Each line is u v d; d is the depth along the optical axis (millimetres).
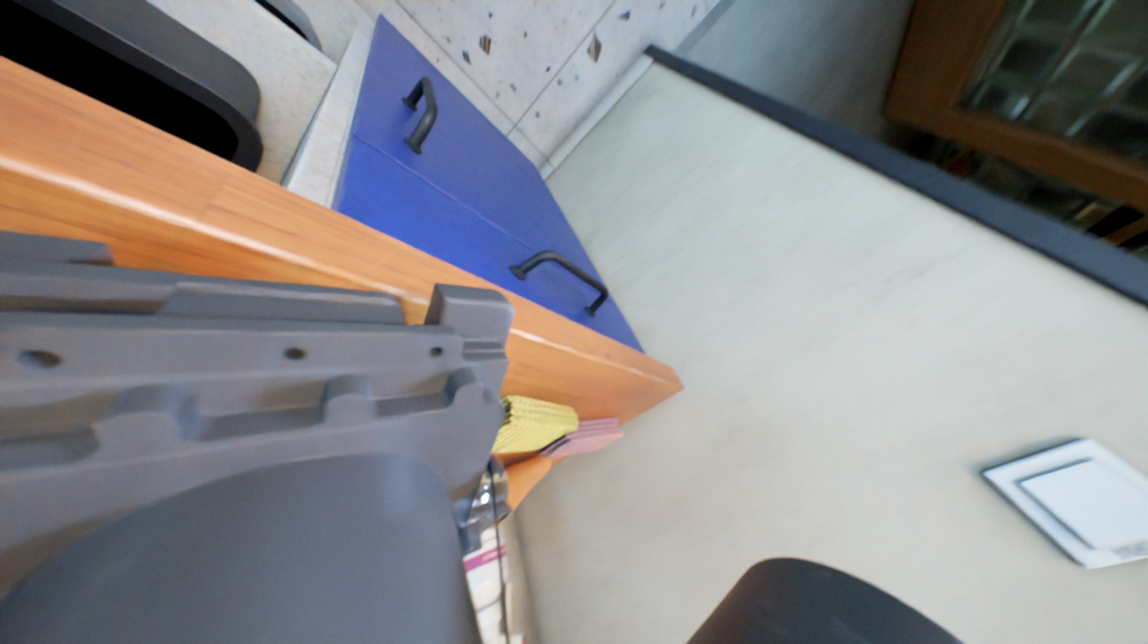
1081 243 304
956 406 326
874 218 419
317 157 204
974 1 883
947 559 301
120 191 74
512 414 225
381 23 509
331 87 280
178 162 89
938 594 298
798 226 474
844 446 370
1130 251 1049
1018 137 1002
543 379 237
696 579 419
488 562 391
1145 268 279
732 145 588
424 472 62
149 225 79
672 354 536
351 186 181
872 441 357
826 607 53
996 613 277
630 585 467
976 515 299
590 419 375
